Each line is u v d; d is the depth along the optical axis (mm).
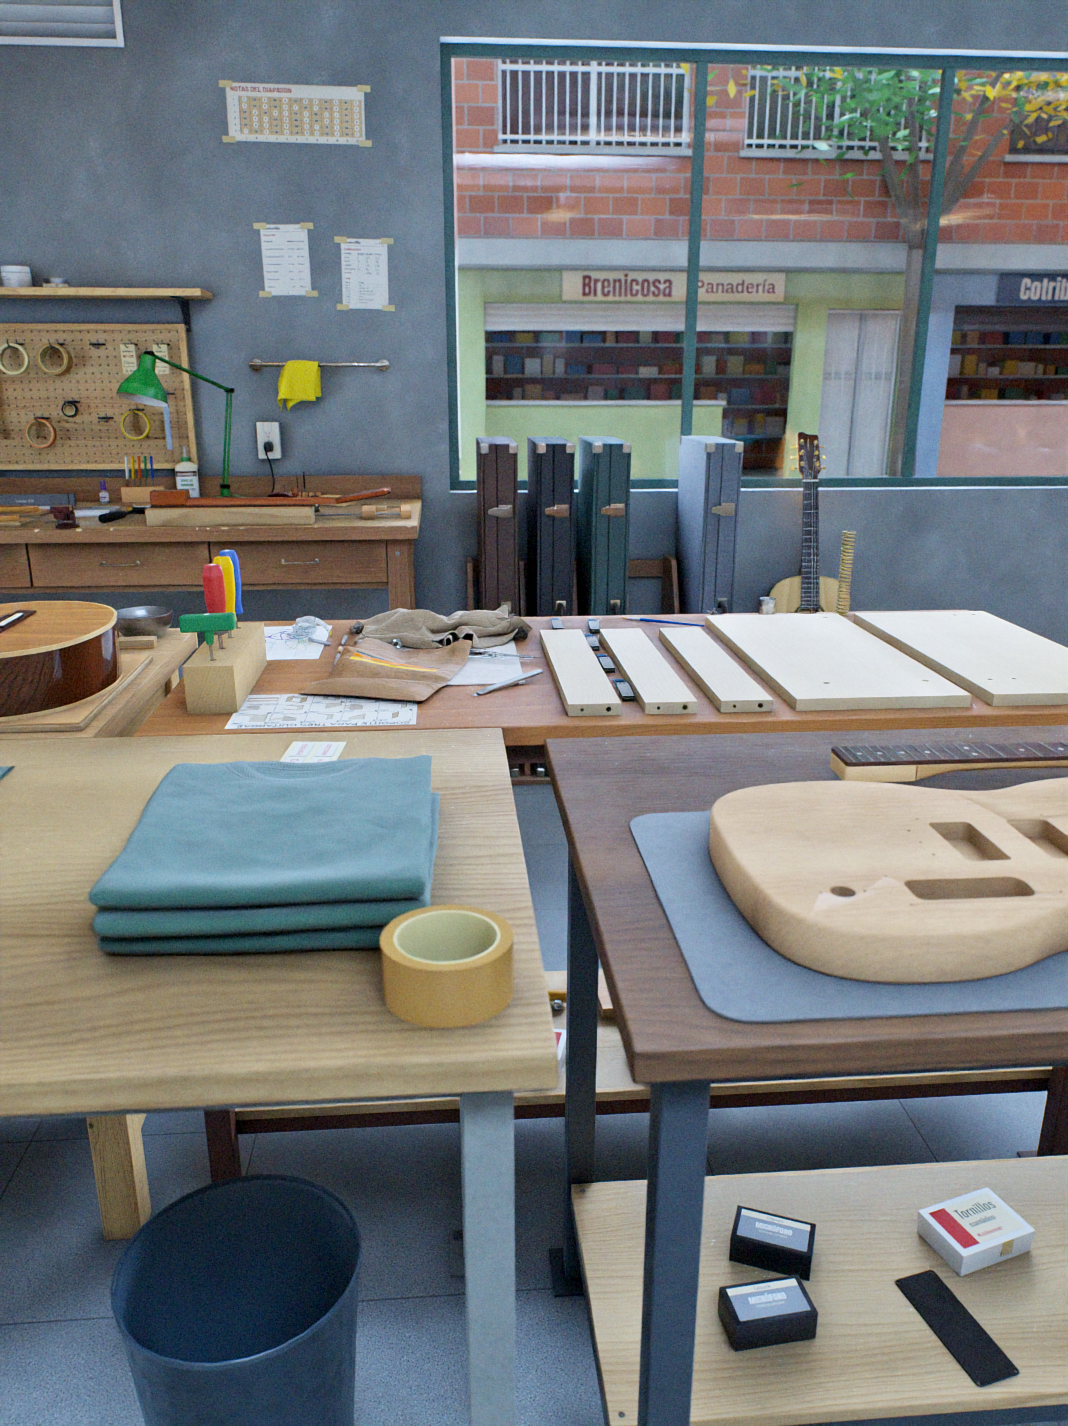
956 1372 1273
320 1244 1368
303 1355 1157
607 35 3346
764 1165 1874
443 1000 792
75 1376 1478
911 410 3836
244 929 875
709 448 3333
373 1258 1676
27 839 1121
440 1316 1573
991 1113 2006
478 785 1269
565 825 1196
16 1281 1633
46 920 955
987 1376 1265
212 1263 1372
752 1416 1219
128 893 868
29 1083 741
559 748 1394
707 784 1273
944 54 3490
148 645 1897
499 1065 767
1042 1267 1422
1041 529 3947
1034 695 1575
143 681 1696
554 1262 1662
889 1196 1545
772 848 987
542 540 3379
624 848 1101
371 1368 1491
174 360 3507
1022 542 3956
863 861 961
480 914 866
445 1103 1750
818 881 923
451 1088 770
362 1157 1892
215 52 3274
